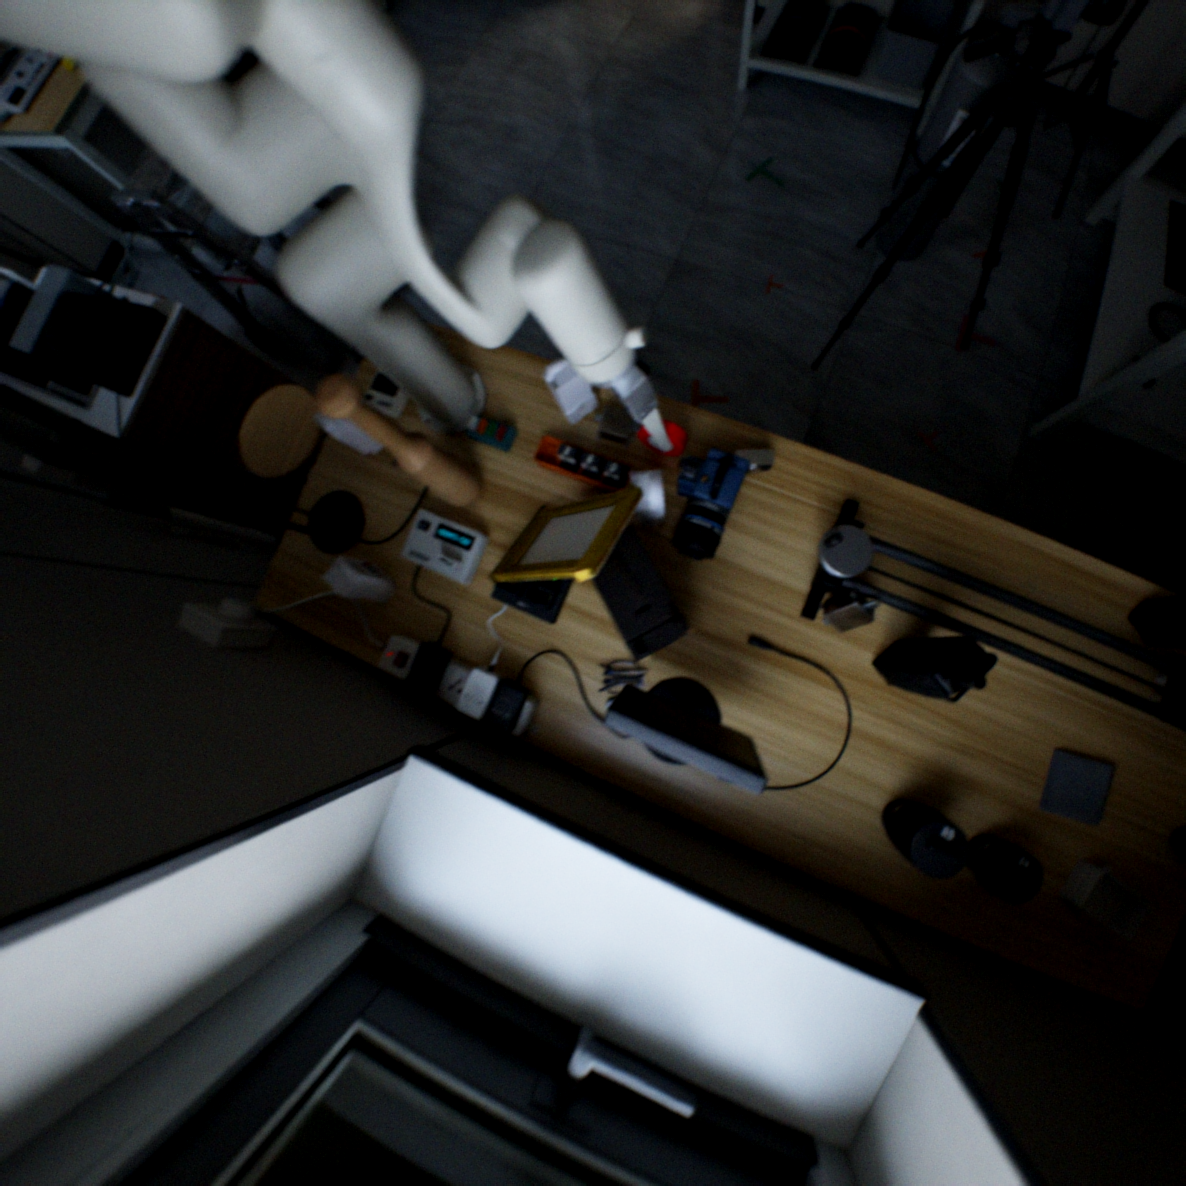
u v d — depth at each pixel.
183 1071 0.263
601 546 0.476
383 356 0.522
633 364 0.453
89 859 0.213
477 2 1.908
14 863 0.188
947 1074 0.340
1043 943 0.535
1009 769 0.561
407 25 1.950
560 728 0.641
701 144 1.677
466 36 1.890
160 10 0.163
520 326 1.700
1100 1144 0.272
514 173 1.772
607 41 1.785
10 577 0.448
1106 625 0.560
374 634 0.690
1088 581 0.568
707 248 1.633
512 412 0.693
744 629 0.621
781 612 0.617
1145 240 1.221
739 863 0.570
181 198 1.906
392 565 0.696
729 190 1.644
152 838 0.245
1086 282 1.444
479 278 0.367
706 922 0.435
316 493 0.726
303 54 0.223
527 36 1.843
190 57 0.185
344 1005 0.385
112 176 1.400
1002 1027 0.403
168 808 0.272
